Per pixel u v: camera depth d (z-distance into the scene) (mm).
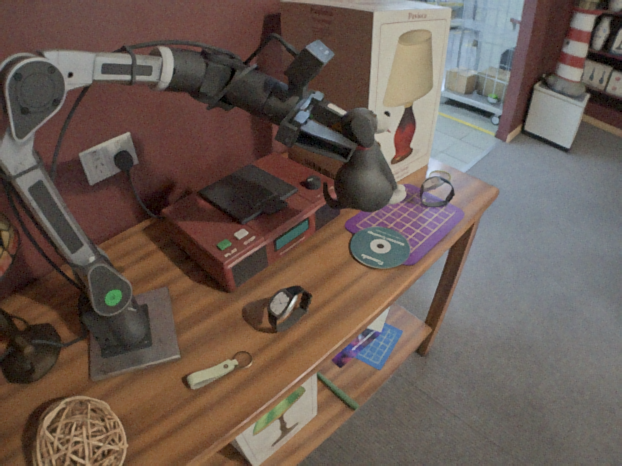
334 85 727
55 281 643
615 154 2683
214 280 654
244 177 740
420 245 712
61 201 363
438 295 1126
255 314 595
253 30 775
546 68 2852
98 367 493
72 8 487
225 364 515
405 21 628
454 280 1047
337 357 1145
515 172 2371
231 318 589
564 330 1366
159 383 492
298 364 524
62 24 489
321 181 742
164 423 444
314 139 471
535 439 1024
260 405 473
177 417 453
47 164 587
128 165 686
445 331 1421
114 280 443
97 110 617
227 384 497
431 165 954
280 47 852
